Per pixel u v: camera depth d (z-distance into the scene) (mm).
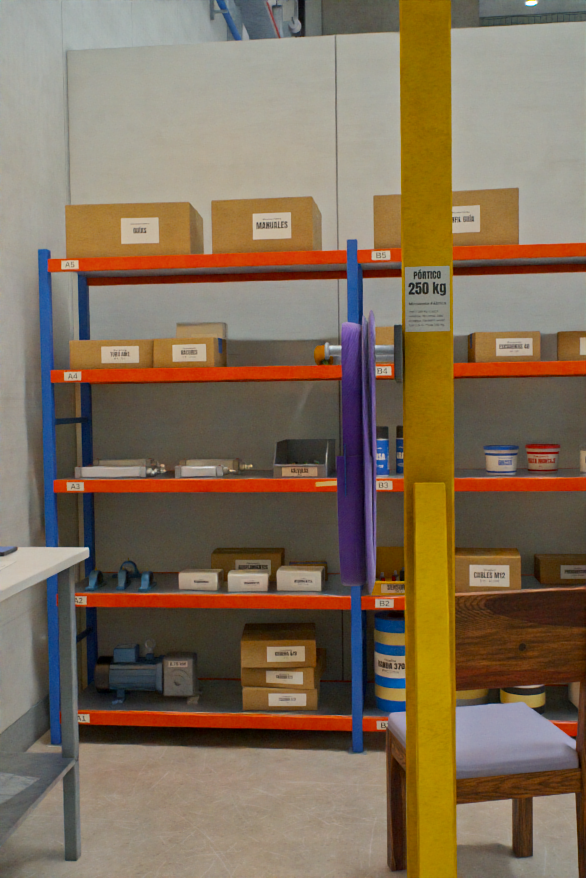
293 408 4322
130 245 3795
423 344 1518
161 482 3769
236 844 2987
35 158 3977
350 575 1416
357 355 1383
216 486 3746
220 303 4336
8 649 3663
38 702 3949
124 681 3975
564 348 3687
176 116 4318
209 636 4414
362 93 4224
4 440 3643
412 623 1541
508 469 3714
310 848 2953
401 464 3802
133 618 4449
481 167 4183
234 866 2846
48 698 4051
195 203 4327
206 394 4363
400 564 4044
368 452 1364
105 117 4354
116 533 4439
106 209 3794
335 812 3207
